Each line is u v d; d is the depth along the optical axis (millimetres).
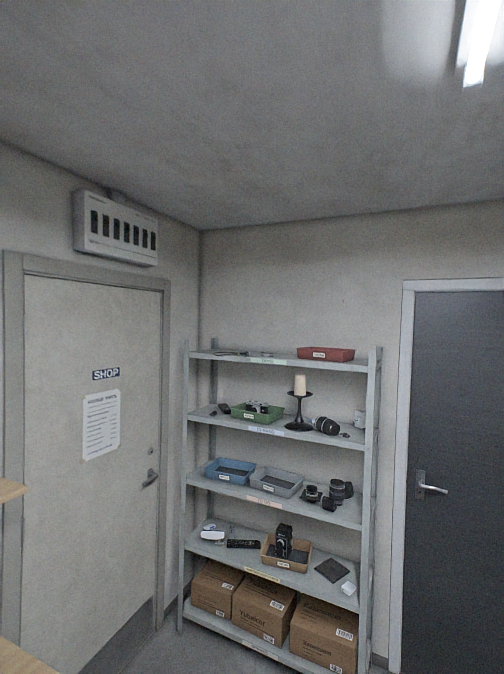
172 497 2174
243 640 1905
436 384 1773
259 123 1047
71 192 1462
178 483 2222
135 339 1822
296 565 1841
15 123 1104
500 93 902
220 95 926
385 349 1853
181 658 1933
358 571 1872
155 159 1303
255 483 1925
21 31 753
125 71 852
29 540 1377
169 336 2049
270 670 1882
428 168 1320
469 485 1731
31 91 945
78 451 1548
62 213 1429
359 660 1648
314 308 2006
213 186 1543
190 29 725
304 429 1768
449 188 1507
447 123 1031
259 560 1928
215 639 2045
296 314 2052
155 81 882
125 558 1842
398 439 1842
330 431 1687
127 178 1489
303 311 2034
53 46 788
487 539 1709
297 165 1315
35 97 970
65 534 1515
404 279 1804
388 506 1875
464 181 1434
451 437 1755
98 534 1674
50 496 1443
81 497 1576
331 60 796
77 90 931
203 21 706
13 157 1258
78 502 1564
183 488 2039
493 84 870
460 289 1708
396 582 1873
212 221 2087
